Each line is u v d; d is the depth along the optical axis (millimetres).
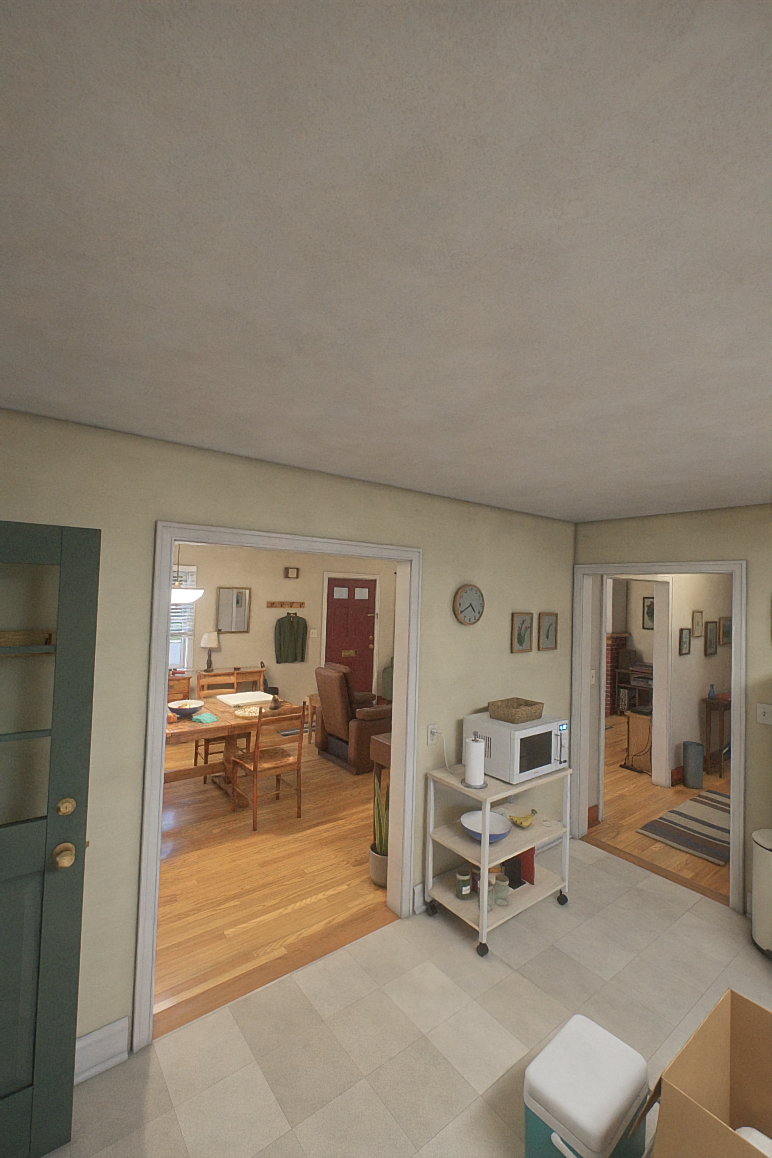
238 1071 1874
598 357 1219
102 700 1894
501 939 2640
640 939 2674
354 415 1673
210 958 2440
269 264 908
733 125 617
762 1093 1395
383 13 509
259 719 3751
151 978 1982
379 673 8087
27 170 717
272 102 606
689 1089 1283
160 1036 2009
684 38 523
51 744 1589
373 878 3090
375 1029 2073
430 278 934
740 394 1409
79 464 1853
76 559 1632
